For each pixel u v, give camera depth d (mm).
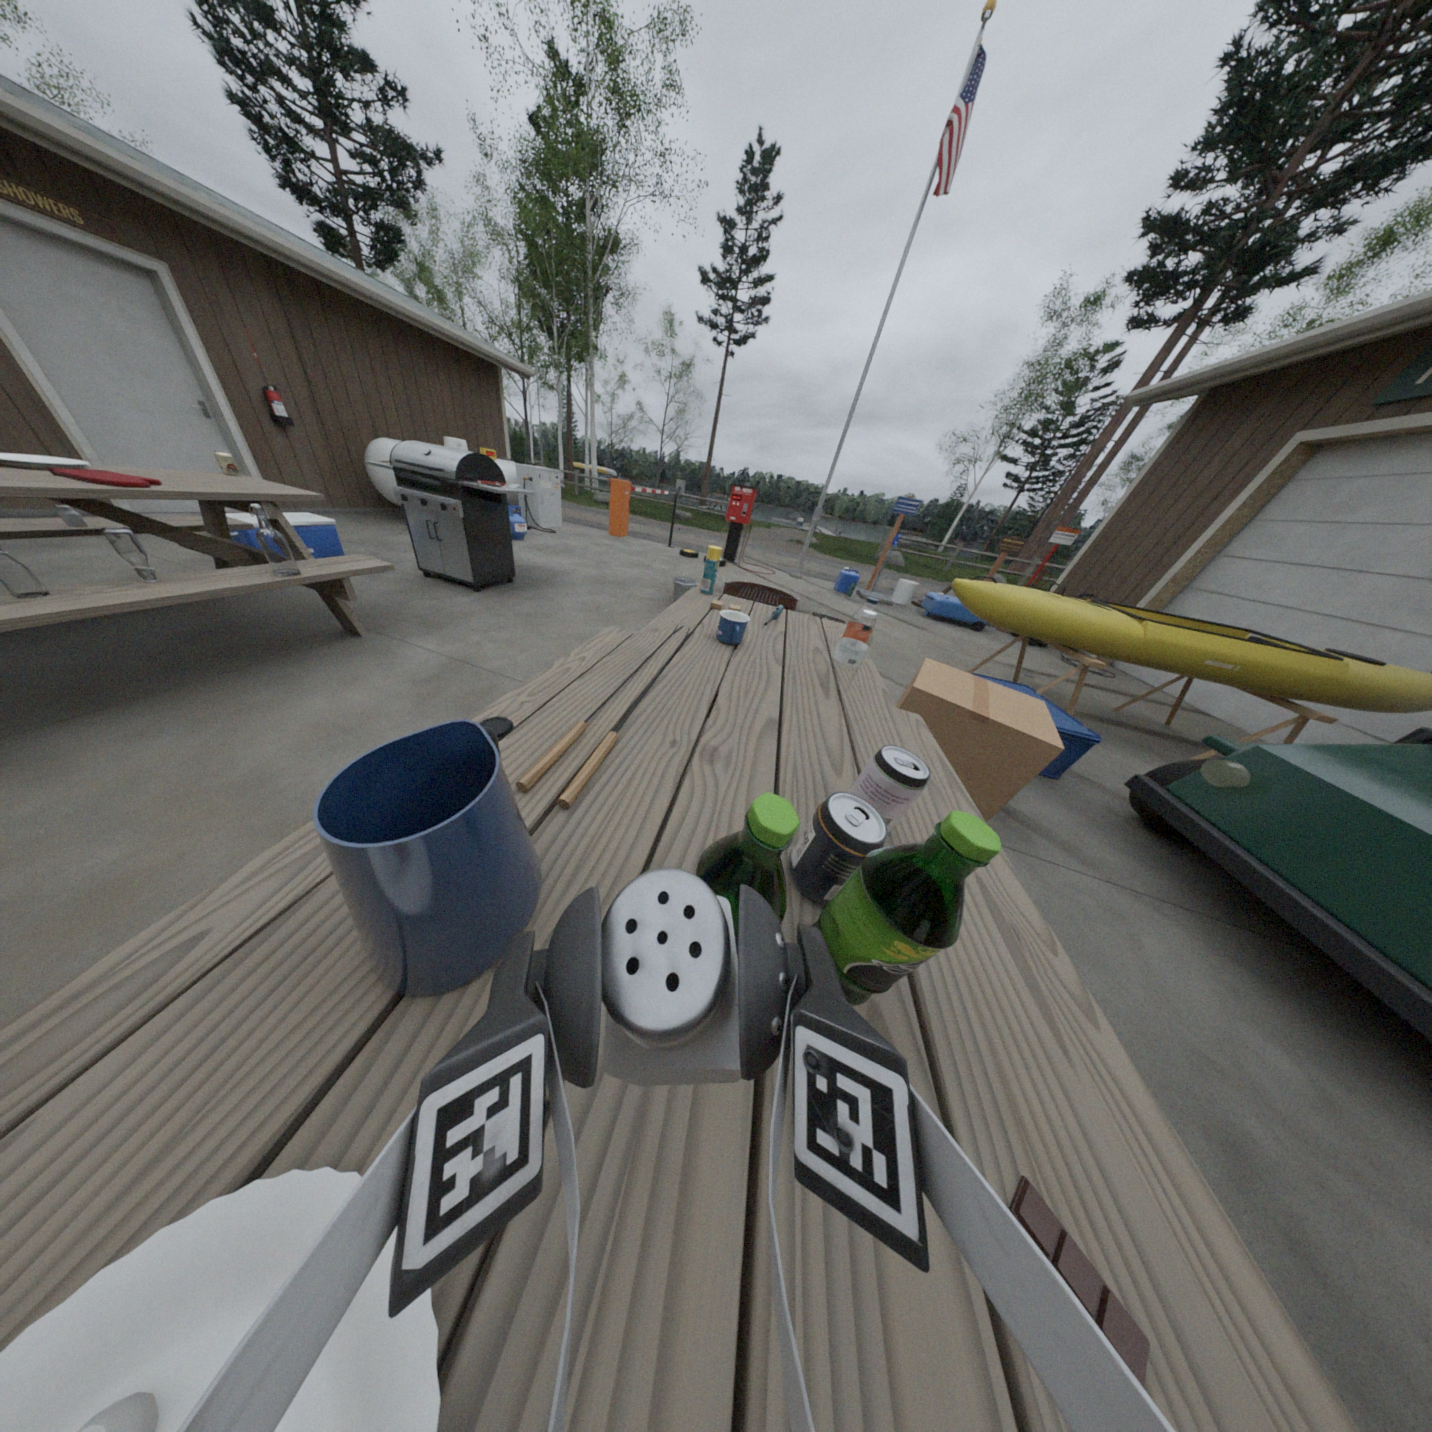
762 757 544
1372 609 2512
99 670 1410
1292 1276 614
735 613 958
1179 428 4038
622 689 649
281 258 3253
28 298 2519
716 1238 187
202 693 1393
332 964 256
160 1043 212
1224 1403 171
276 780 1119
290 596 2253
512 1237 178
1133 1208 218
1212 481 3559
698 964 86
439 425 5404
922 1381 164
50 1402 131
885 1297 180
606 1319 164
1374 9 7909
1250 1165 725
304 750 1236
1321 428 2902
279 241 3143
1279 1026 970
